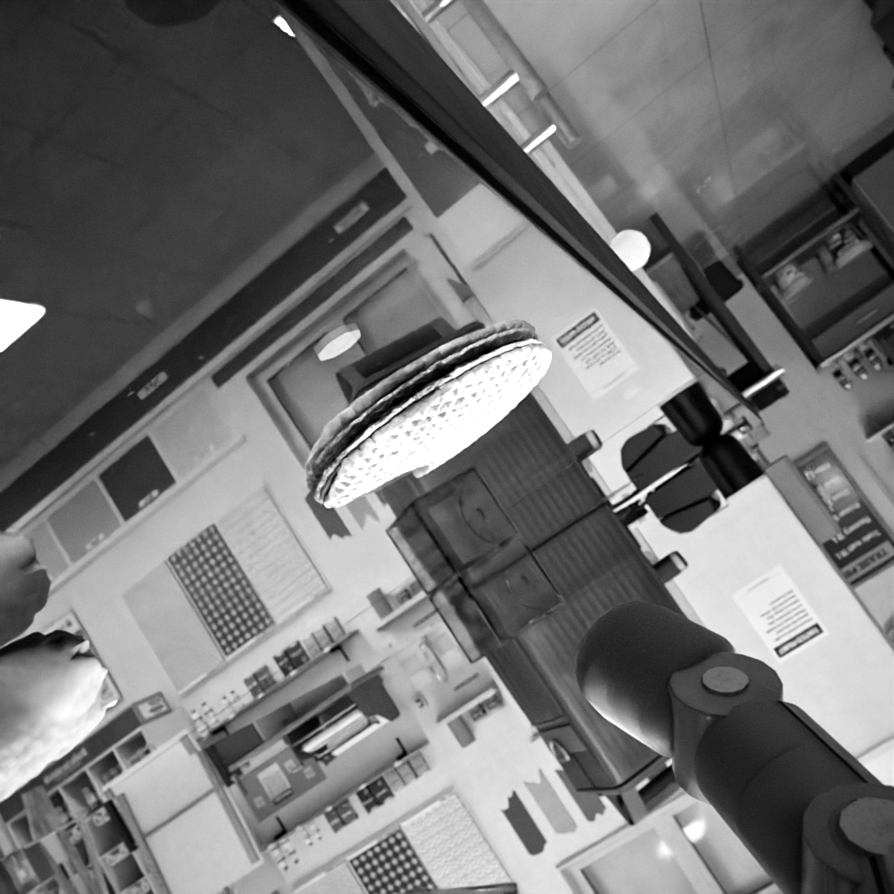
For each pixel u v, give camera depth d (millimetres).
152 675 470
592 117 3020
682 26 2825
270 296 177
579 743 1365
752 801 129
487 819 7213
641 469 1430
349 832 7541
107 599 296
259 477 277
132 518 242
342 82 131
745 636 3715
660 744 152
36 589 247
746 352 5689
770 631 3686
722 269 6151
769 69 3590
